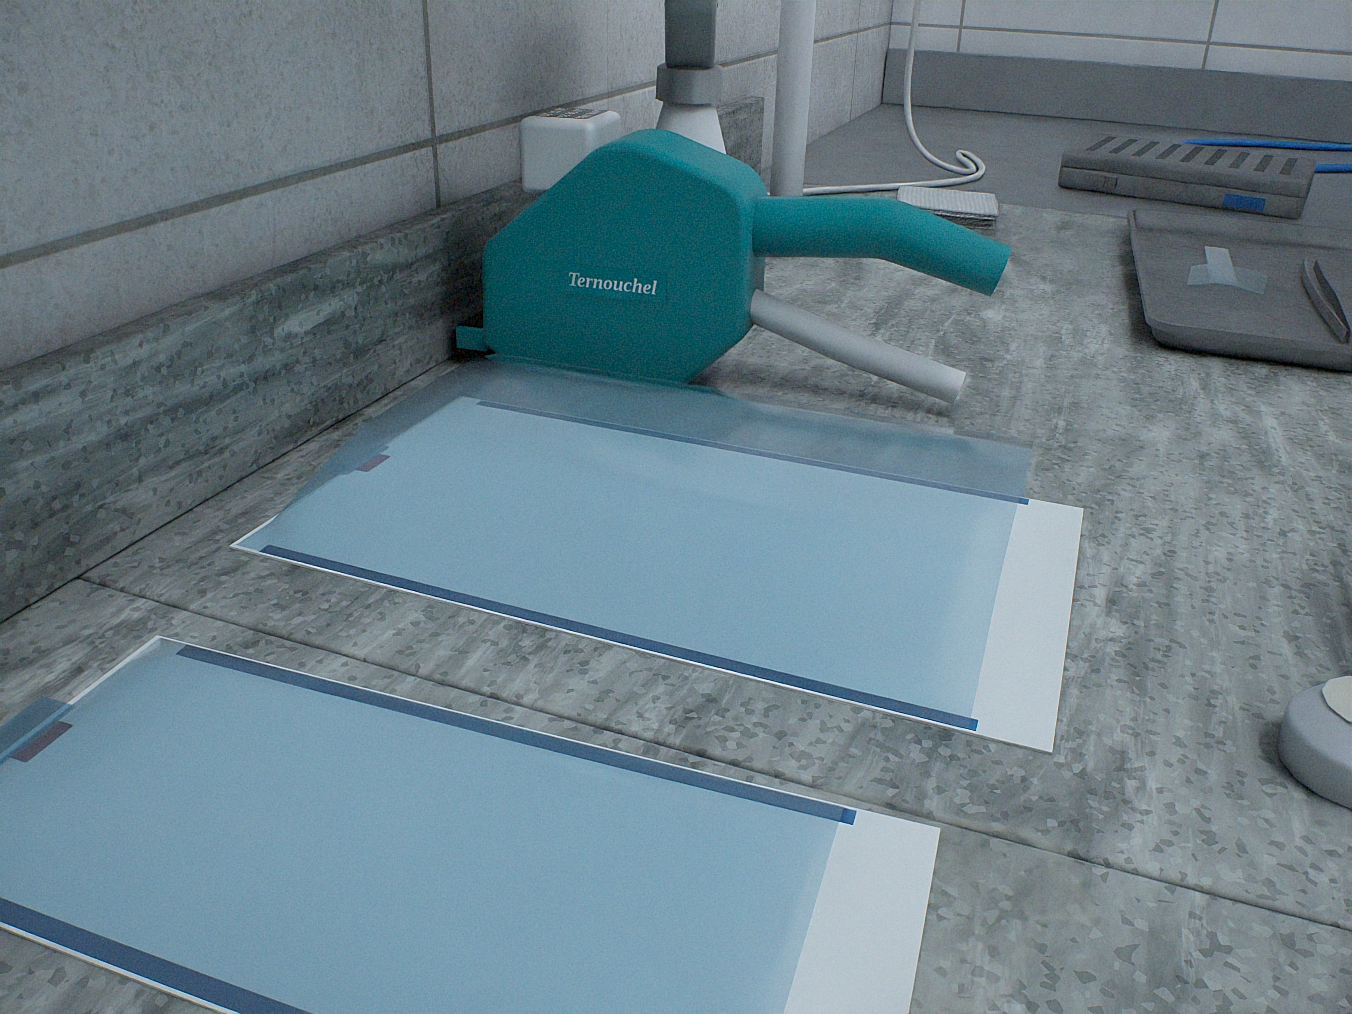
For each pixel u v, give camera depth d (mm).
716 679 309
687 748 283
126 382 353
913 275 691
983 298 649
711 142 559
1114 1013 213
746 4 887
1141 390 519
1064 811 264
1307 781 272
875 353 480
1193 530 394
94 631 323
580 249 482
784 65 719
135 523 368
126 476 360
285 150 424
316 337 439
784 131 738
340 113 450
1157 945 228
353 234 473
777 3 962
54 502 335
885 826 258
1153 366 550
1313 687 283
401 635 326
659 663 316
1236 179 885
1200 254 749
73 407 335
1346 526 399
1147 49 1320
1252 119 1296
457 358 539
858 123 1280
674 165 453
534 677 309
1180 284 678
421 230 493
